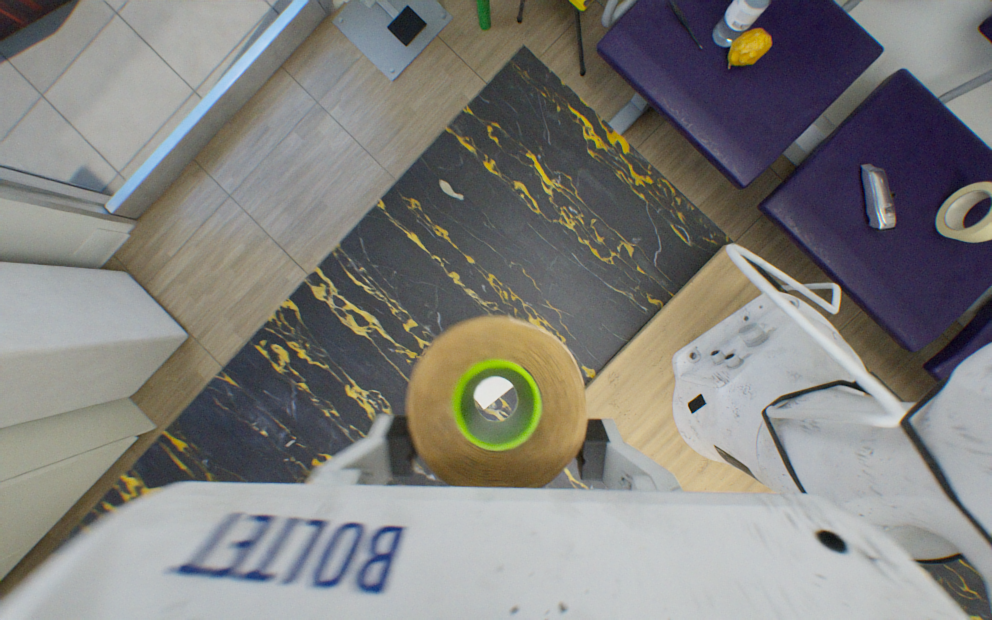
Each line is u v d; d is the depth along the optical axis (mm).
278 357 524
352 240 518
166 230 1382
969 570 488
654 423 491
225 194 1371
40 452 1075
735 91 856
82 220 1231
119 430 1284
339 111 1349
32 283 1051
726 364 437
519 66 505
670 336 489
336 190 1353
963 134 845
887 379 1279
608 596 82
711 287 486
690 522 99
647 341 490
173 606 80
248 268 1370
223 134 1368
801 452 297
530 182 506
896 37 908
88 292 1170
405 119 1339
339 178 1352
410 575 86
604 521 99
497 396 511
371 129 1345
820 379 367
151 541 94
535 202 506
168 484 533
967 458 175
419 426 138
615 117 1268
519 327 146
